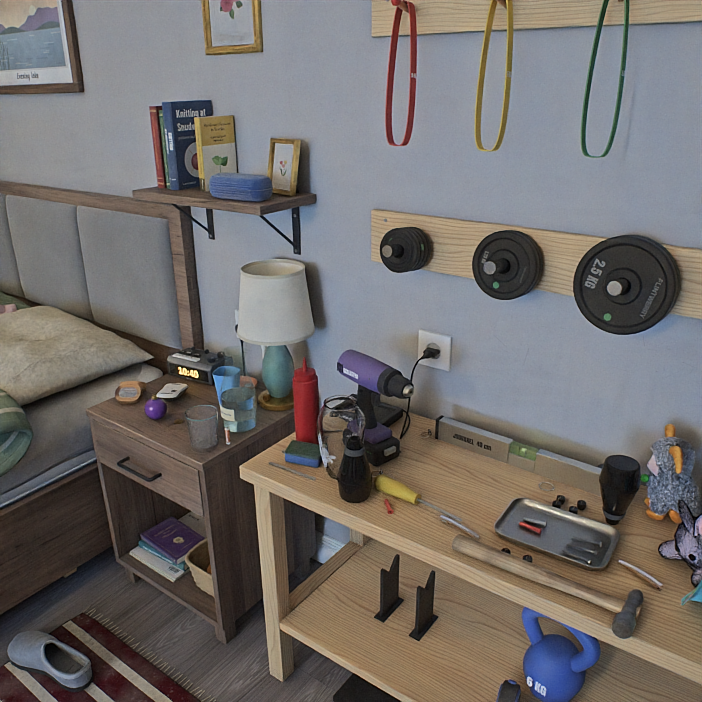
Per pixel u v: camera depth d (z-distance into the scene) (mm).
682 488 1157
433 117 1346
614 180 1174
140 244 1955
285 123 1581
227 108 1678
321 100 1498
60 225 2204
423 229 1423
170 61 1748
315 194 1586
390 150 1432
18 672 1632
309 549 1924
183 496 1572
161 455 1573
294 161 1523
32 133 2261
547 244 1267
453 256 1400
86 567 2006
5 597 1690
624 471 1120
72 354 1857
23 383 1736
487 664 1411
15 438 1624
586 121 1122
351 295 1628
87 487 1828
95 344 1914
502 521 1193
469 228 1356
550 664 1281
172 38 1716
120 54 1859
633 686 1348
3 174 2471
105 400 1864
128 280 2051
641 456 1307
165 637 1747
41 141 2243
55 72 2054
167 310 1995
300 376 1392
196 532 1940
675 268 1109
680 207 1122
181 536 1923
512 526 1185
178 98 1774
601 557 1102
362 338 1651
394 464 1390
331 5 1404
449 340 1486
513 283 1279
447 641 1473
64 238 2214
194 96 1735
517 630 1498
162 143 1669
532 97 1214
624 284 1111
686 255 1123
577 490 1289
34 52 2089
